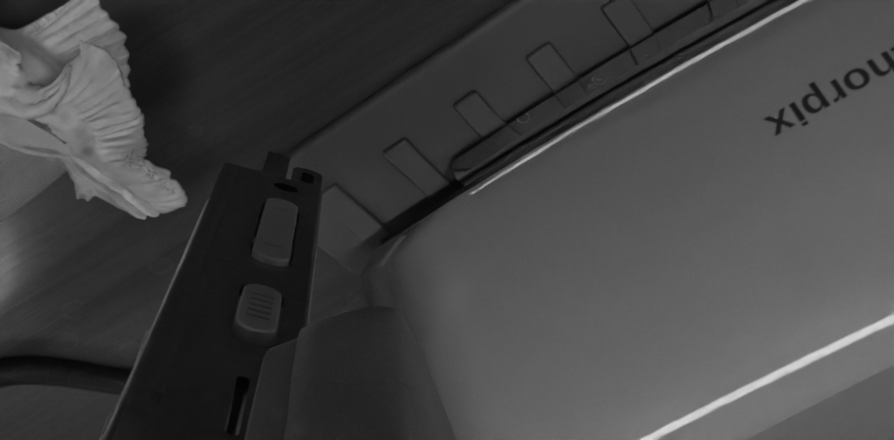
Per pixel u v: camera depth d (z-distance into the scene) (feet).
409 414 0.284
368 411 0.273
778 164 0.773
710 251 0.772
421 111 0.865
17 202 0.840
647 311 0.778
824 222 0.755
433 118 0.872
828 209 0.756
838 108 0.774
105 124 0.730
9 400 0.985
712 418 0.769
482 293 0.827
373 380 0.288
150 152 0.845
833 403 0.767
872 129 0.759
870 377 0.756
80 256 0.896
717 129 0.801
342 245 0.938
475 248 0.845
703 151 0.798
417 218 0.894
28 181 0.832
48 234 0.875
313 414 0.276
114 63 0.698
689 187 0.791
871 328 0.746
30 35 0.736
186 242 0.911
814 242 0.755
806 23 0.811
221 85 0.821
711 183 0.786
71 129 0.729
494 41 0.837
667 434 0.774
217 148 0.857
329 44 0.818
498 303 0.818
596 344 0.785
